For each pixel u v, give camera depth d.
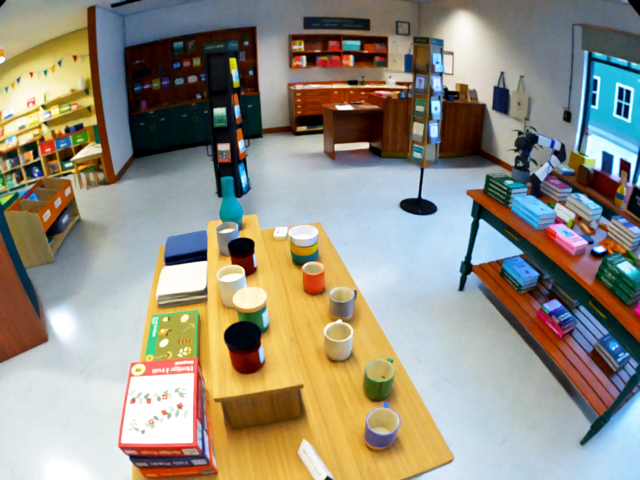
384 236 3.150
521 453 1.325
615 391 1.288
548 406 1.528
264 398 0.783
